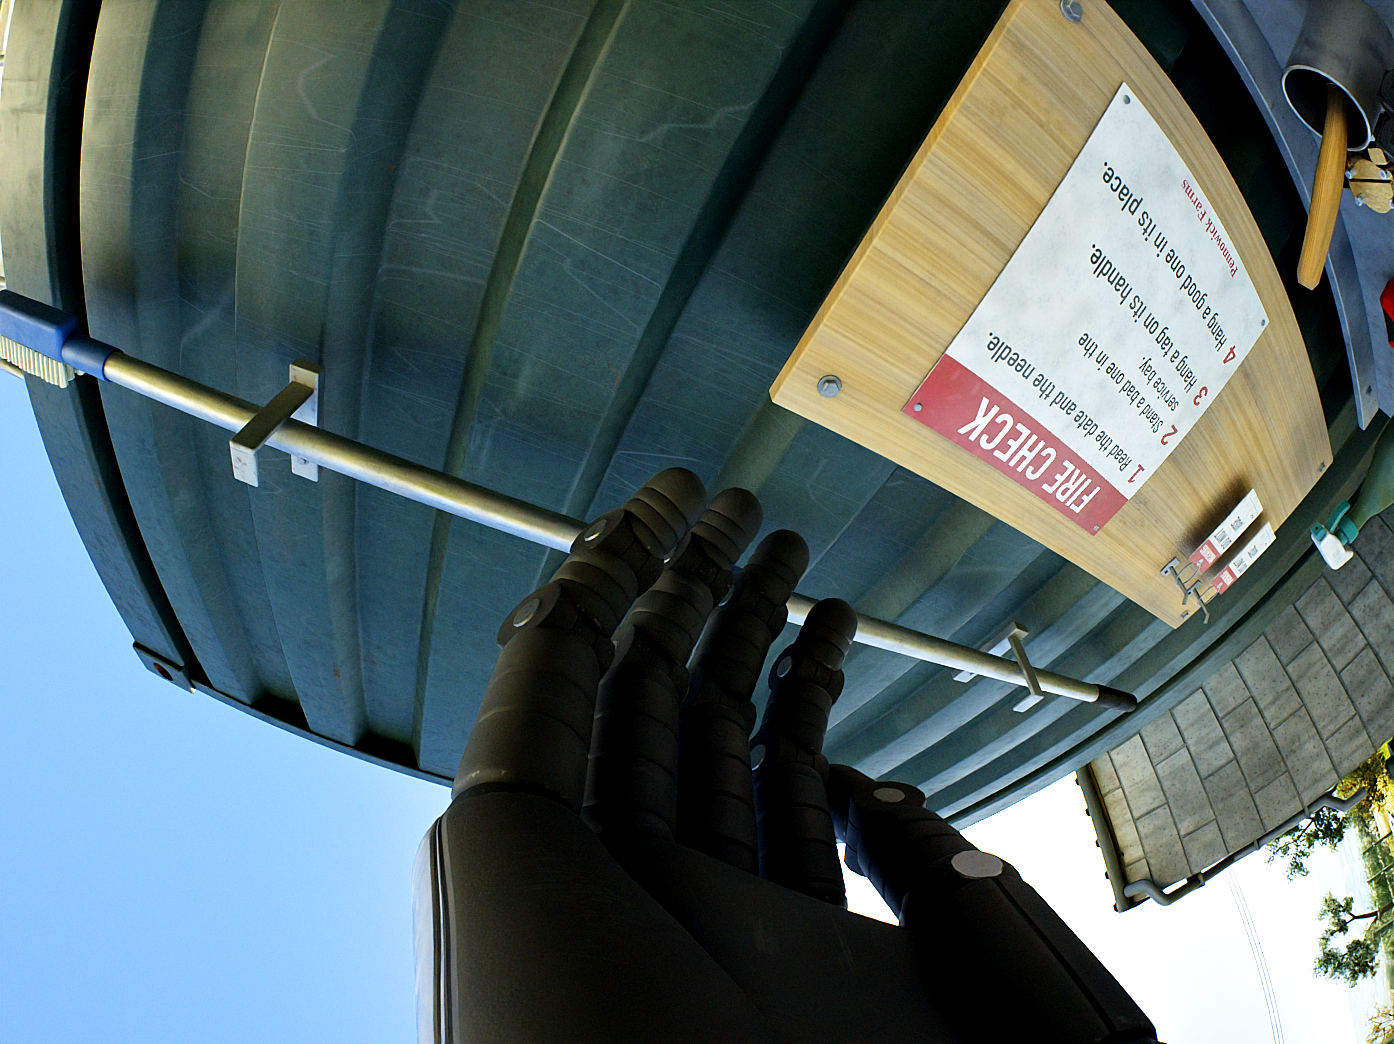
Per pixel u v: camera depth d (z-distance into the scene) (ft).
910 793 0.452
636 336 1.281
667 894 0.192
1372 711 2.589
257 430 0.989
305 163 0.908
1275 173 0.692
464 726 2.713
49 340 0.754
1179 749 5.819
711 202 1.078
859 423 1.207
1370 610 3.054
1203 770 5.208
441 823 0.188
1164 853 5.190
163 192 0.913
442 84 0.934
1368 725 2.586
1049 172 0.772
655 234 1.109
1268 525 1.307
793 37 0.797
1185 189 0.706
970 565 1.828
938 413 1.174
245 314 1.155
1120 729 3.153
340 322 1.257
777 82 0.887
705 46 0.818
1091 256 0.872
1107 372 1.059
